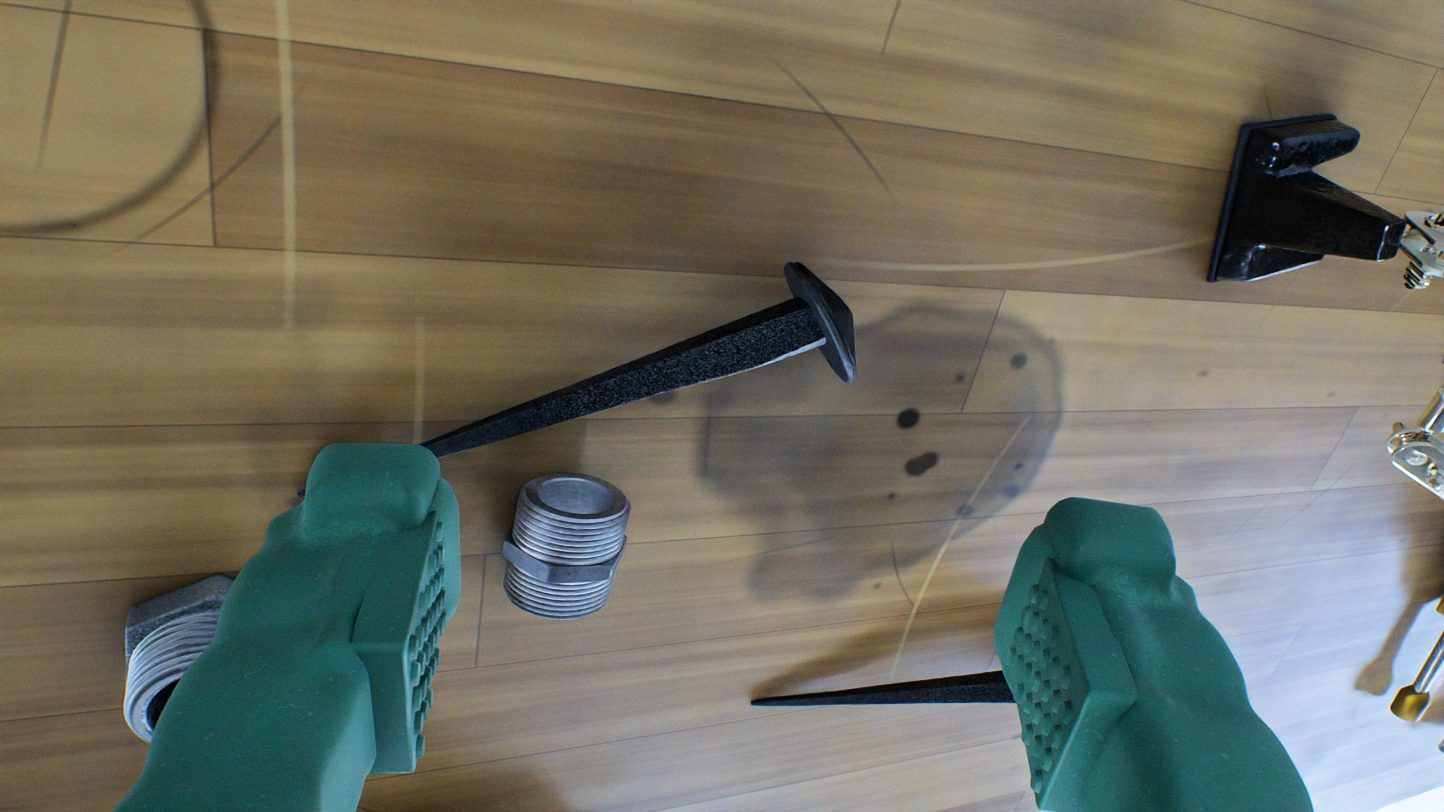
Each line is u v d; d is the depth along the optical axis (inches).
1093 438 12.21
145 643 7.98
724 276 8.89
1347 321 13.03
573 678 10.89
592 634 10.64
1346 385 13.84
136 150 6.55
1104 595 4.63
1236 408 13.07
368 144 7.11
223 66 6.49
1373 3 10.19
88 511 7.73
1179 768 3.60
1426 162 11.92
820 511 10.97
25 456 7.32
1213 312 11.83
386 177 7.28
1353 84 10.71
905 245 9.49
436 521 4.73
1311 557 16.19
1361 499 15.81
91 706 8.68
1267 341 12.56
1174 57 9.55
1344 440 14.62
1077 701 4.02
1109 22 9.04
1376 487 15.80
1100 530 4.75
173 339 7.30
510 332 8.35
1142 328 11.48
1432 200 12.37
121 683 8.68
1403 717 20.65
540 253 8.08
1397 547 17.30
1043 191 9.80
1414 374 14.42
